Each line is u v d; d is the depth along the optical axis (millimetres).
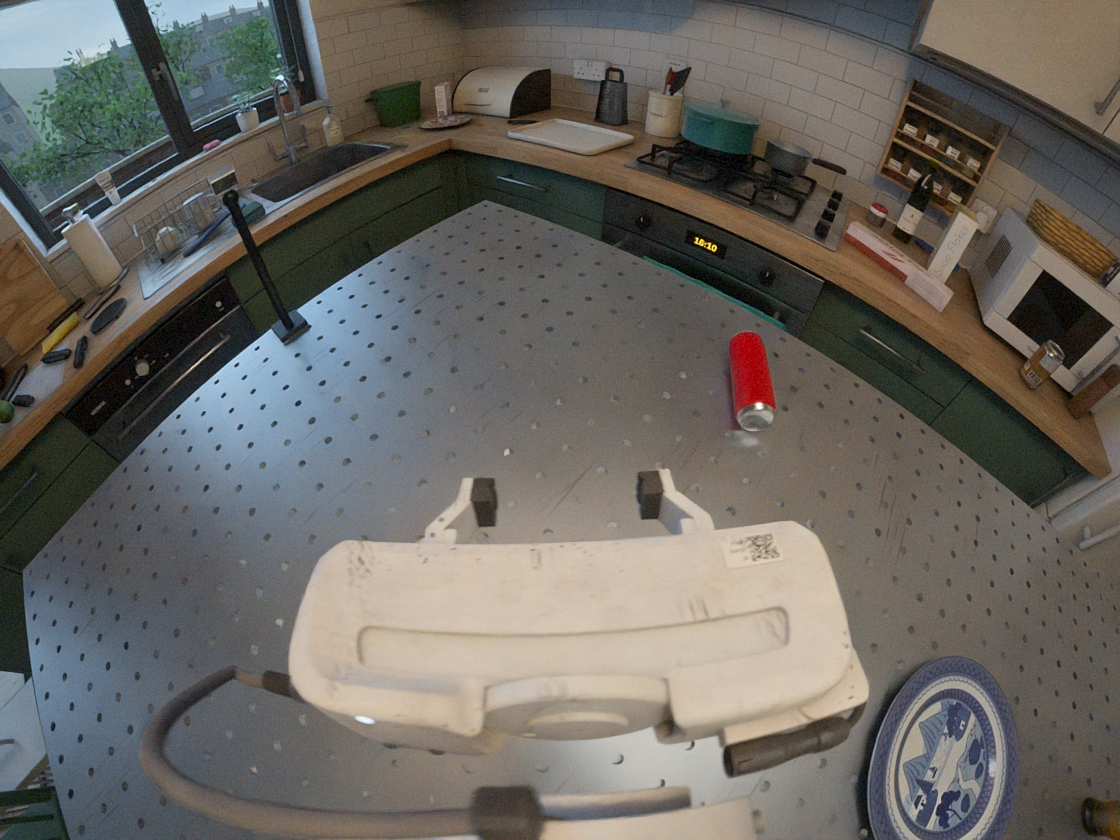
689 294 710
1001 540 417
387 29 1122
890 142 788
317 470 484
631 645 118
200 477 462
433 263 754
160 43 594
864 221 947
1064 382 562
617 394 569
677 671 107
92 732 218
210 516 428
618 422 541
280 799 243
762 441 529
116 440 700
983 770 226
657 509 187
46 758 416
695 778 291
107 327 628
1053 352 496
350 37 1037
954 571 399
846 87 803
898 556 421
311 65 1063
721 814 59
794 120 989
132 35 511
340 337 631
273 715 298
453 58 1457
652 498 183
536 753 311
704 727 97
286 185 1157
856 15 625
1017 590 364
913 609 376
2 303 494
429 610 126
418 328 641
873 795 236
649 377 589
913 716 285
